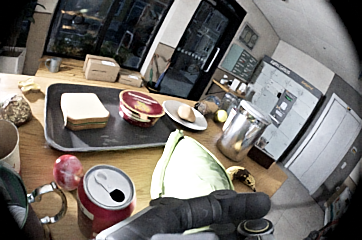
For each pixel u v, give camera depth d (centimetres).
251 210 9.5
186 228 9.5
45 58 148.8
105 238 5.6
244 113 52.1
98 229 14.2
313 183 290.1
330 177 249.7
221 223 10.2
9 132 15.7
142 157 38.7
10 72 97.0
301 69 324.2
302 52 318.0
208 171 25.4
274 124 337.7
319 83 288.8
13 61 93.7
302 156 324.7
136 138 42.9
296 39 282.0
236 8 260.4
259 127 50.4
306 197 264.4
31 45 126.4
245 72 321.0
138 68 249.4
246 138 52.4
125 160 35.3
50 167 23.5
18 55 106.2
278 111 331.6
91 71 160.2
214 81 320.6
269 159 61.7
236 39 290.0
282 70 324.0
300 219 190.9
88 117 35.0
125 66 233.6
